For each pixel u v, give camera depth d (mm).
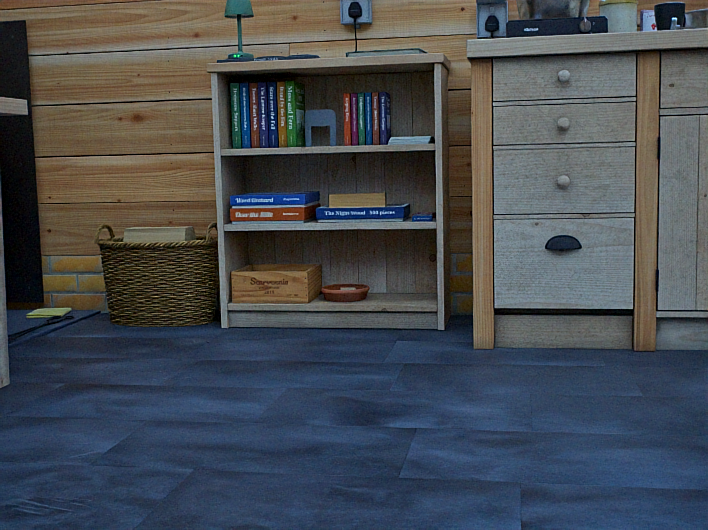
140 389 2320
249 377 2418
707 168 2518
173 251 3133
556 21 2632
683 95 2506
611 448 1768
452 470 1667
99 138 3436
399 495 1551
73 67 3421
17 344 2930
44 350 2838
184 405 2157
